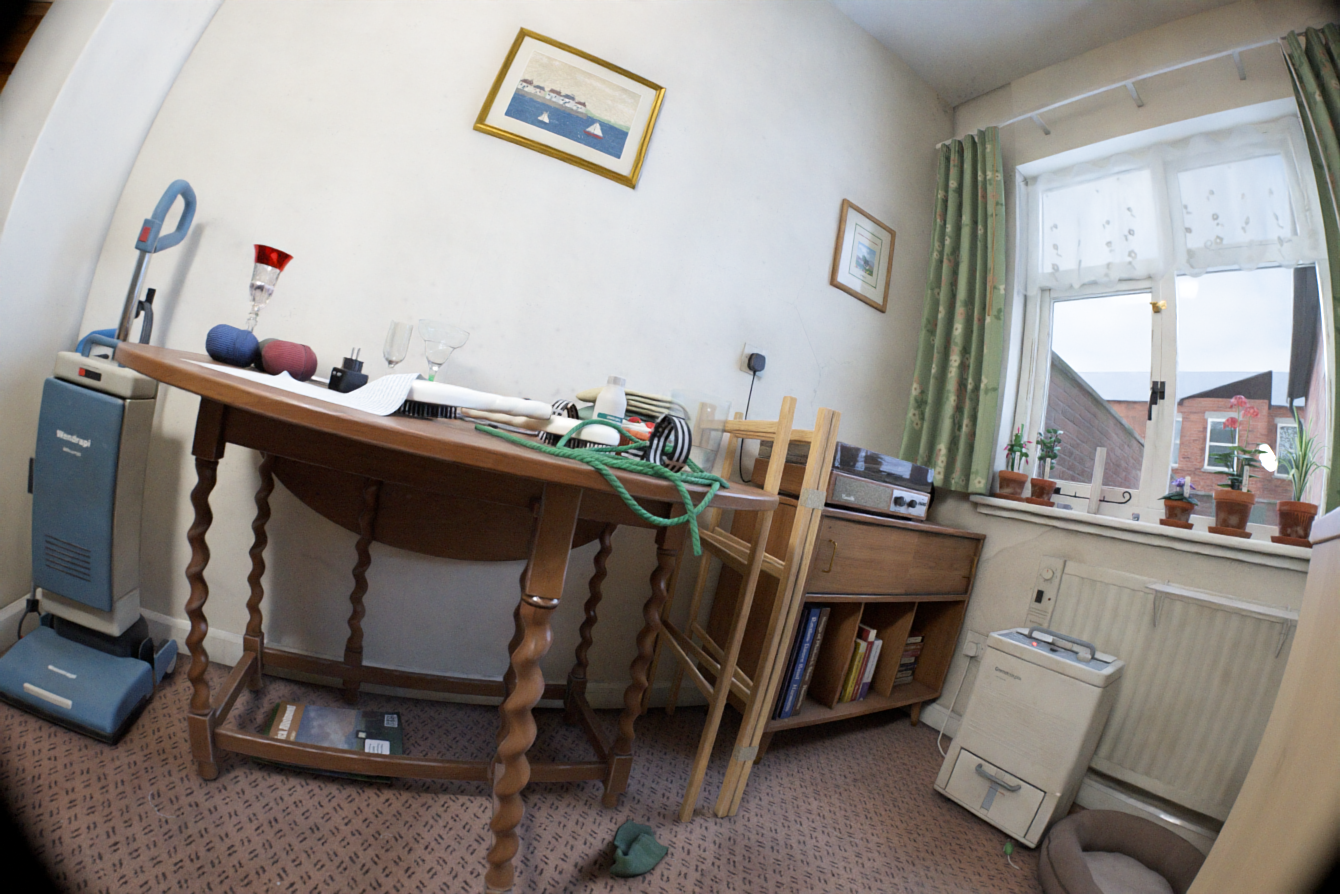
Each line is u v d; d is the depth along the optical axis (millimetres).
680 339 1365
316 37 845
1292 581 648
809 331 1573
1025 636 1061
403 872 534
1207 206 951
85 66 384
